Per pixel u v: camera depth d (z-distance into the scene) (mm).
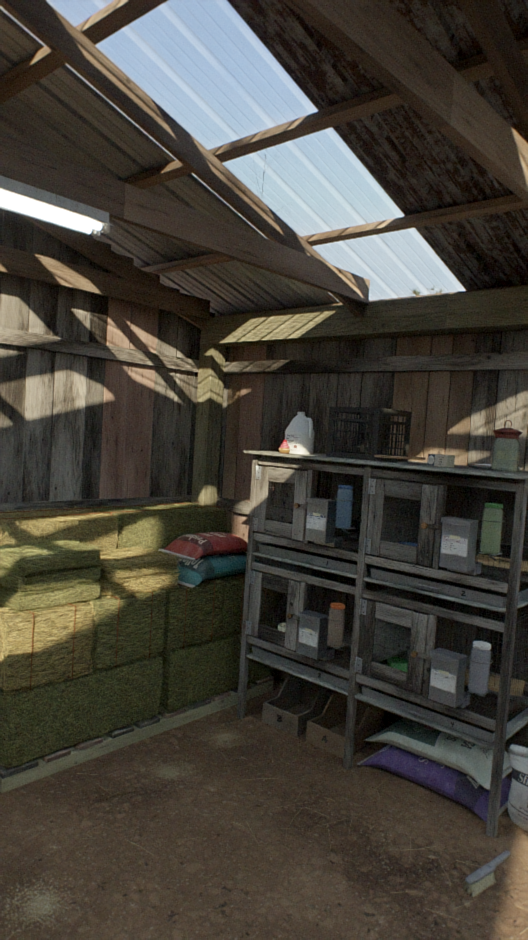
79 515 3861
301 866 2596
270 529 3744
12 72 2933
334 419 3601
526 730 3458
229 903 2365
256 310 4982
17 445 3937
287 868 2578
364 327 3924
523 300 3288
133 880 2453
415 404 3897
